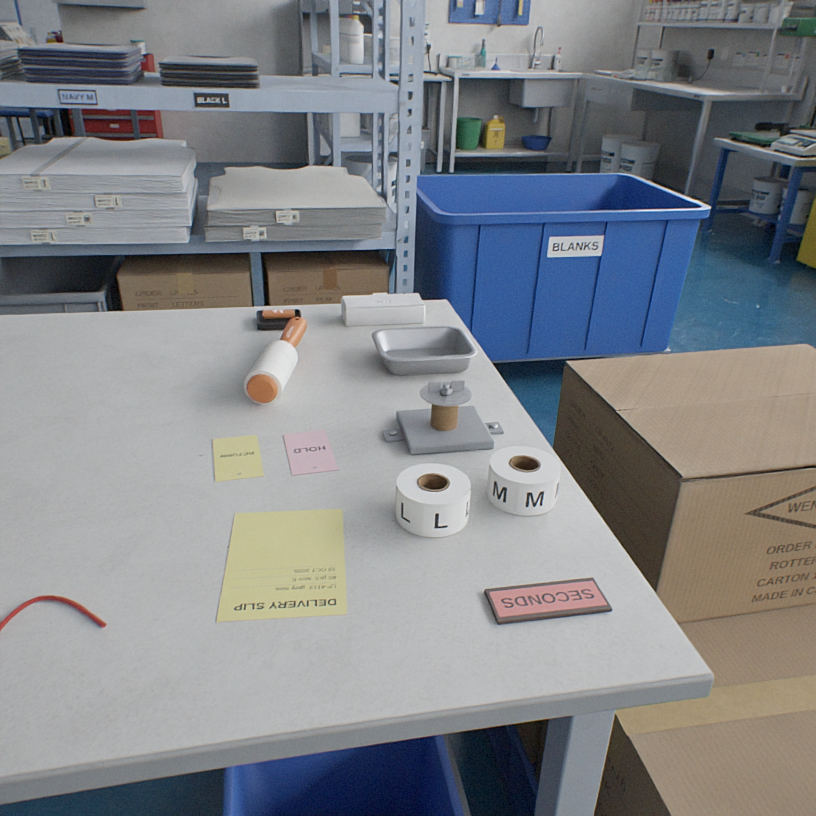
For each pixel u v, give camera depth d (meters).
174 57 2.374
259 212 2.316
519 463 0.769
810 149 4.233
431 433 0.859
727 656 1.002
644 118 6.796
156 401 0.936
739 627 1.051
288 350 0.988
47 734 0.506
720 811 0.807
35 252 2.328
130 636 0.585
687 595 1.026
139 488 0.765
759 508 0.979
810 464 0.964
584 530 0.723
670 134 6.554
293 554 0.677
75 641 0.579
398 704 0.534
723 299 3.890
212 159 7.009
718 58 5.837
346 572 0.658
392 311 1.183
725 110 5.789
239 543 0.689
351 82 2.603
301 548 0.685
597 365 1.220
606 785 0.952
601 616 0.619
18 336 1.107
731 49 5.665
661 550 0.986
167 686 0.543
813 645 1.026
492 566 0.671
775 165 5.181
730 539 0.993
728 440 1.009
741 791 0.828
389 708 0.530
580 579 0.653
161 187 2.227
